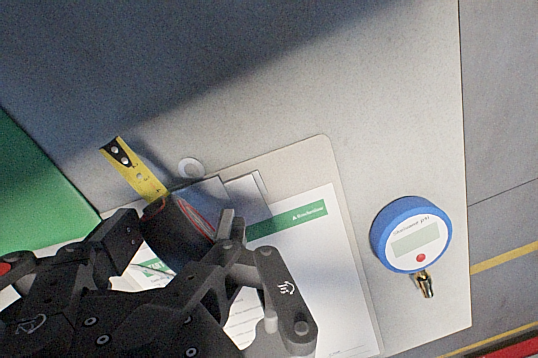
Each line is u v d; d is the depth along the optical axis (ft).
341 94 0.661
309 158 0.726
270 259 0.395
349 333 1.167
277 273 0.371
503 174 4.169
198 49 0.573
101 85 0.581
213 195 0.711
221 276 0.365
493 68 3.313
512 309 6.190
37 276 0.305
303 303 0.330
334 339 1.175
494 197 4.382
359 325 1.148
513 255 5.201
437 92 0.692
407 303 1.133
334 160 0.739
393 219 0.776
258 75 0.614
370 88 0.664
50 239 0.738
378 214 0.868
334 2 0.564
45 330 0.242
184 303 0.292
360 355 1.272
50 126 0.607
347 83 0.650
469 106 3.522
